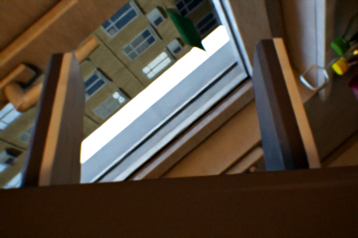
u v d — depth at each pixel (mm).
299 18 924
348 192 104
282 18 1004
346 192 104
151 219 102
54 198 107
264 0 901
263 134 154
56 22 585
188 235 100
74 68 159
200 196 105
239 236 99
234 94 1132
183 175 1228
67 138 143
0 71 588
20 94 589
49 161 127
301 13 895
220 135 1233
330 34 888
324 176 107
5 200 107
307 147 125
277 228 100
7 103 640
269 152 145
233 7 812
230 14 842
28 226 103
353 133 1963
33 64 615
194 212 103
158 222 102
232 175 108
